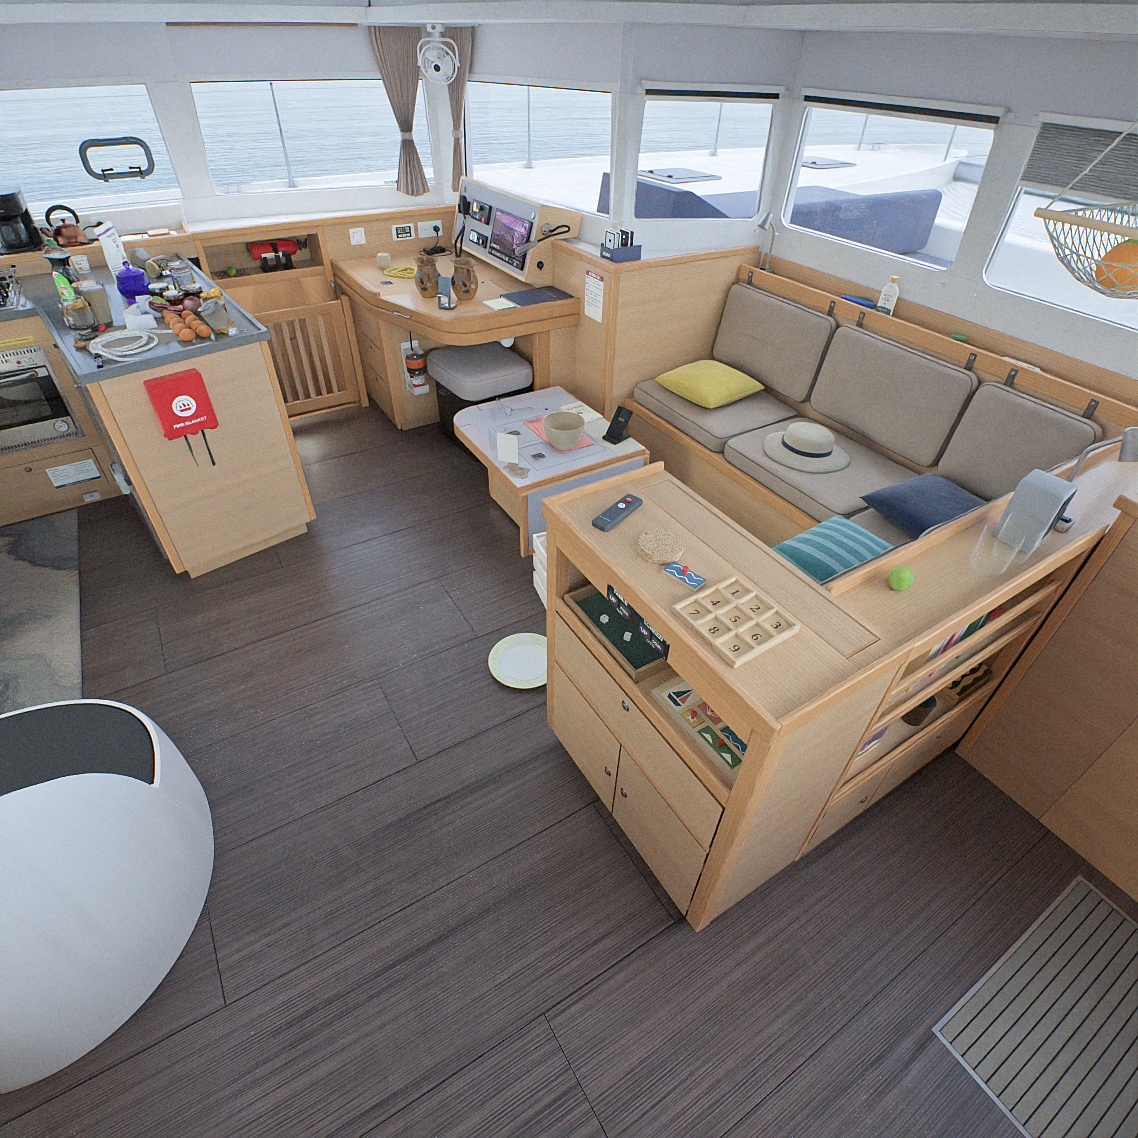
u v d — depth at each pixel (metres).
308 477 3.269
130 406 2.144
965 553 1.430
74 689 2.180
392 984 1.527
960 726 1.902
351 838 1.809
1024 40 2.003
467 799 1.912
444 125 3.600
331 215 3.596
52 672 2.234
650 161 5.547
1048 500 1.352
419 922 1.640
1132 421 1.989
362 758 2.012
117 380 2.080
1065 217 0.944
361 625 2.463
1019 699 1.821
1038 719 1.790
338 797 1.906
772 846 1.475
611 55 2.649
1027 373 2.210
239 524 2.628
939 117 2.275
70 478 2.911
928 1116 1.344
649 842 1.628
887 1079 1.396
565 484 2.616
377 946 1.592
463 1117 1.334
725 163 5.519
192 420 2.258
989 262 2.334
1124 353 2.061
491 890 1.708
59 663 2.267
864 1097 1.371
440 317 2.894
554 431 2.647
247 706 2.154
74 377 2.242
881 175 5.189
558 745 2.067
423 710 2.161
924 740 1.718
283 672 2.273
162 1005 1.474
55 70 2.832
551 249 3.144
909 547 1.386
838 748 1.292
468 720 2.134
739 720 1.099
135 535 2.867
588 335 3.141
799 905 1.692
